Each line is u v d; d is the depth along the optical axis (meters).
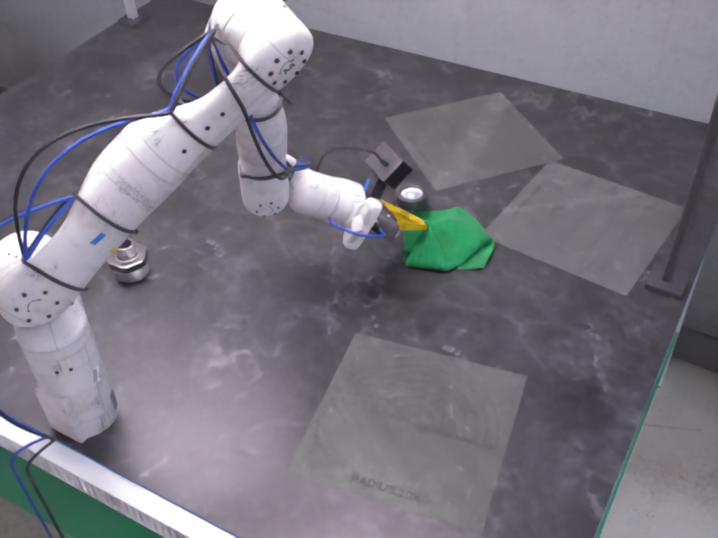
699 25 1.740
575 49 1.921
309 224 1.559
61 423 1.202
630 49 1.851
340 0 2.189
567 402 1.236
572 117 1.792
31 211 0.972
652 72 1.857
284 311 1.395
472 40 2.052
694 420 2.158
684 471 2.048
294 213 1.585
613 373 1.274
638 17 1.798
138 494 1.150
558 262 1.460
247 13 0.926
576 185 1.618
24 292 1.001
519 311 1.376
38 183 0.923
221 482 1.156
